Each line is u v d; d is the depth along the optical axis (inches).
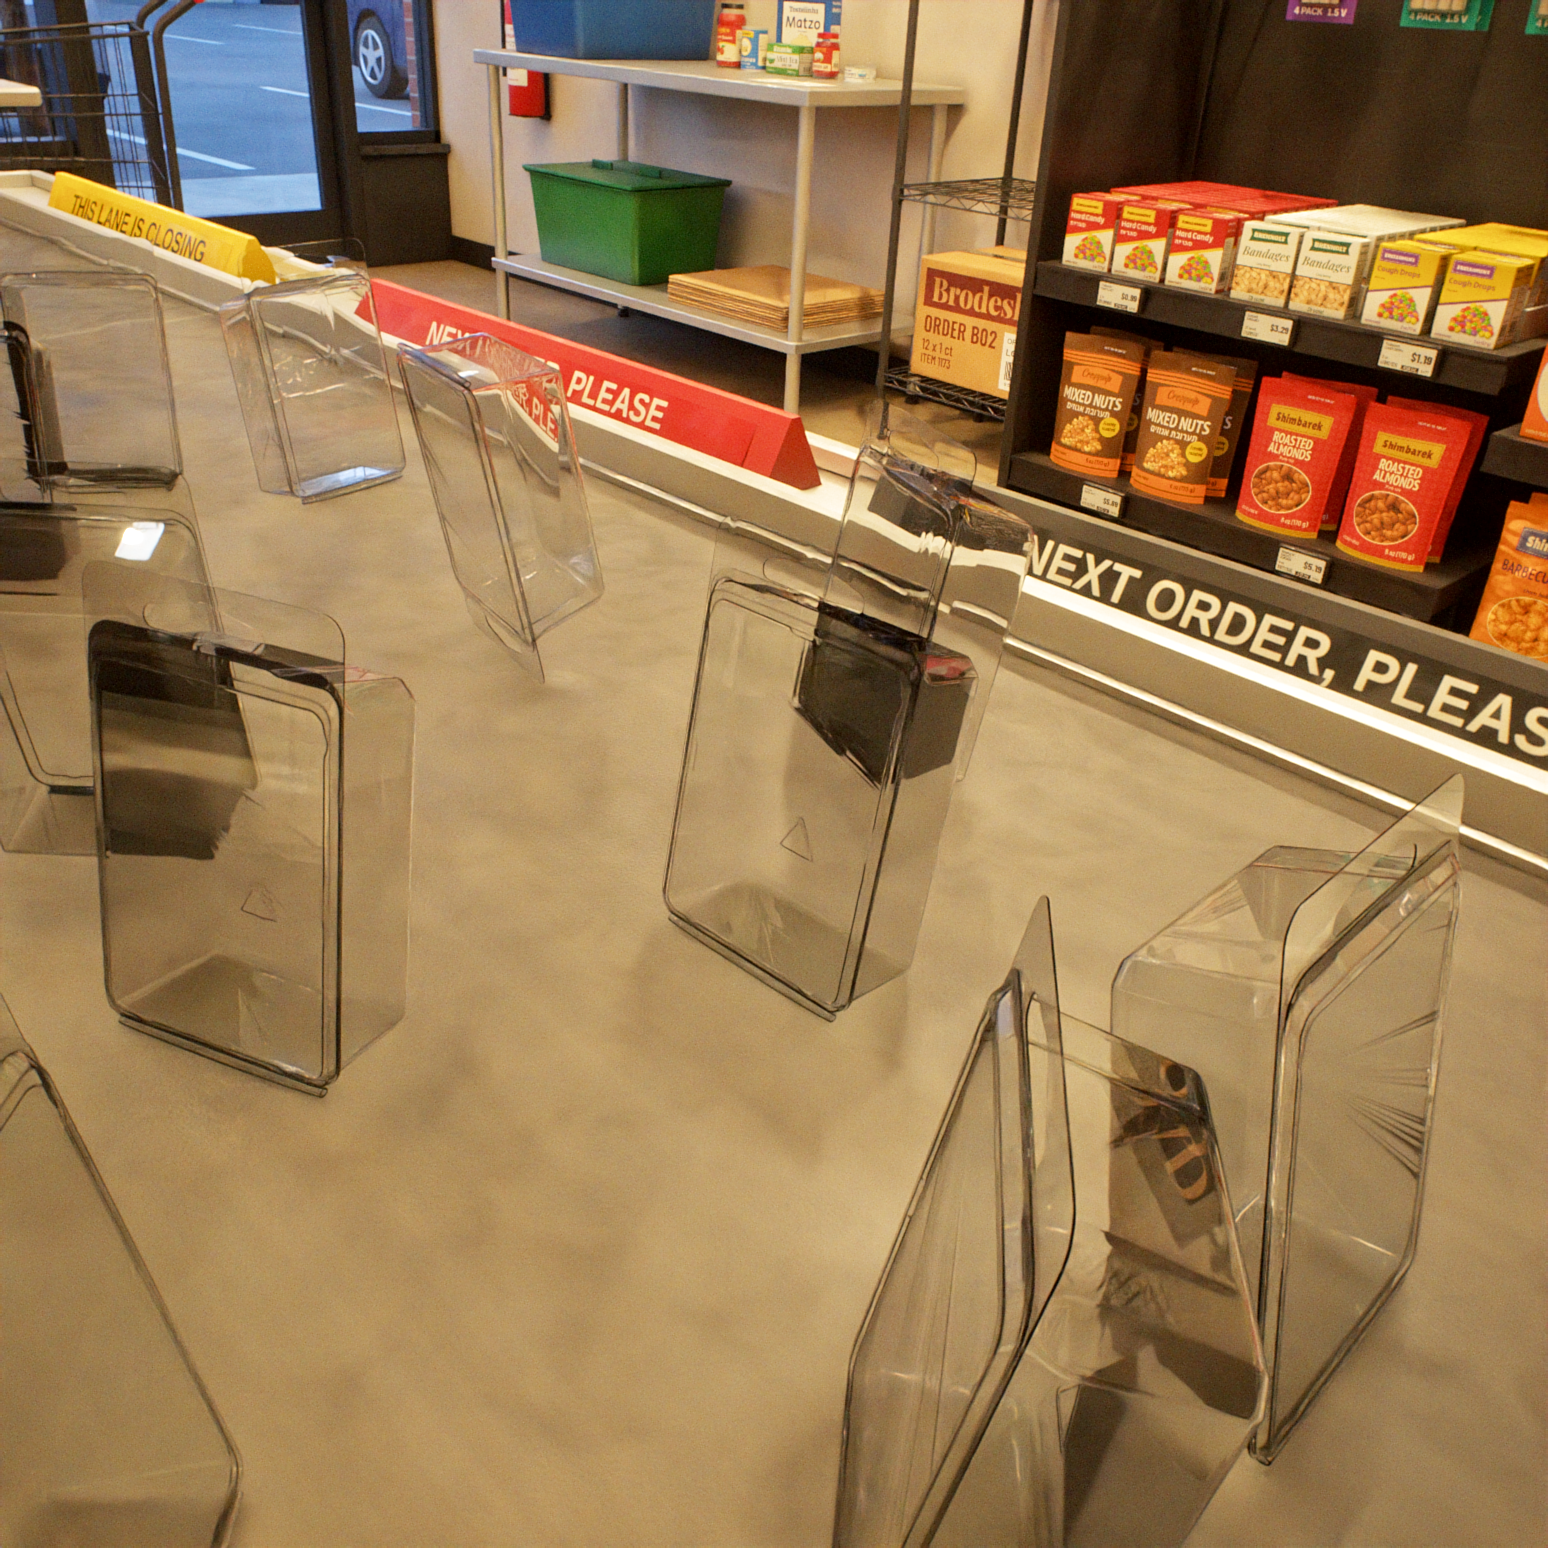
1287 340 63.59
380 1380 9.97
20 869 15.25
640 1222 11.35
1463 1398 10.27
